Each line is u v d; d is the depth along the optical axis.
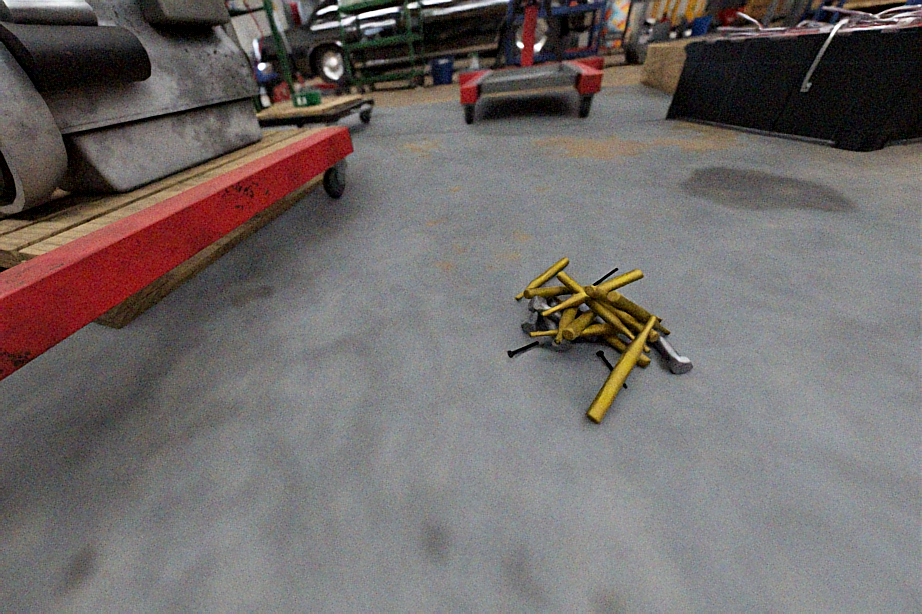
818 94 0.743
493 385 0.328
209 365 0.400
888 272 0.391
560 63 1.781
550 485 0.249
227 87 0.807
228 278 0.572
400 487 0.260
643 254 0.482
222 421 0.331
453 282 0.482
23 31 0.434
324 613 0.205
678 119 1.080
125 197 0.610
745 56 0.866
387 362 0.370
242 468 0.289
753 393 0.289
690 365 0.305
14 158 0.450
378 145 1.327
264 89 2.402
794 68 0.773
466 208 0.698
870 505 0.217
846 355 0.308
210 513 0.261
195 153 0.759
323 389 0.349
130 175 0.635
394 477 0.267
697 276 0.427
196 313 0.495
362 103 1.708
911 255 0.411
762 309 0.367
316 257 0.597
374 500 0.255
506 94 2.154
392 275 0.517
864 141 0.684
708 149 0.820
